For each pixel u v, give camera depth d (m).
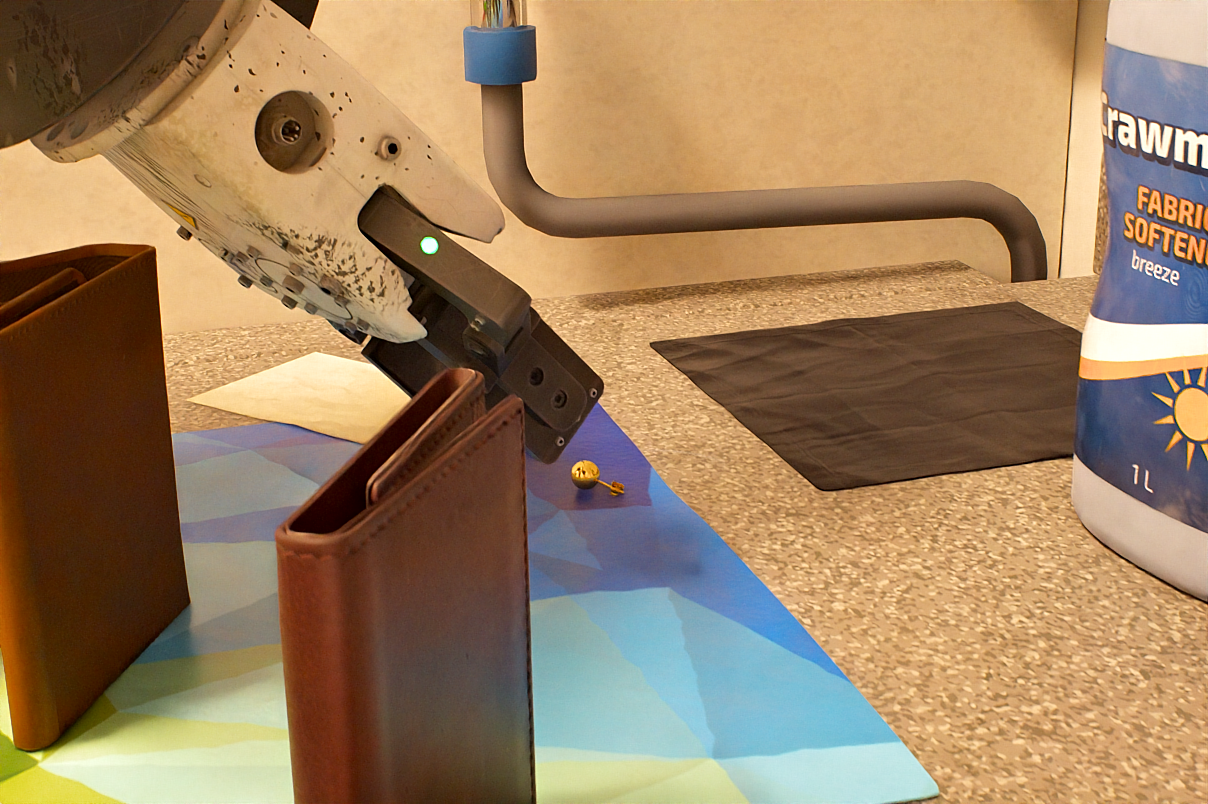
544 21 0.794
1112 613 0.510
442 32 0.783
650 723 0.451
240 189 0.445
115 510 0.469
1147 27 0.496
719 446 0.643
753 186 0.848
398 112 0.464
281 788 0.424
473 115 0.799
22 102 0.416
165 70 0.438
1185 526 0.511
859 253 0.876
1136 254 0.520
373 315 0.476
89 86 0.416
